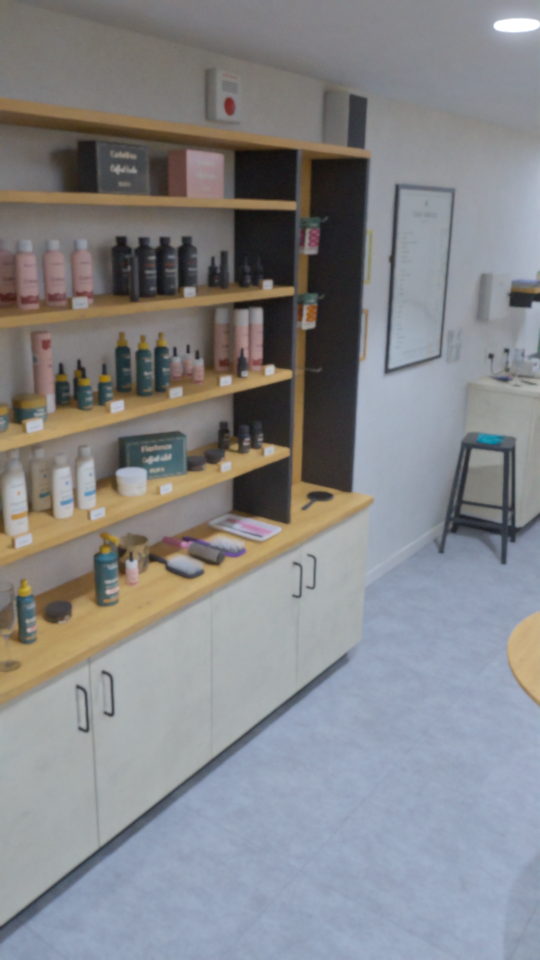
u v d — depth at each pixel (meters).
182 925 2.184
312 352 3.264
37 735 2.044
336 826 2.549
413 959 2.099
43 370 2.102
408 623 3.825
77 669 2.114
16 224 2.098
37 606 2.326
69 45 2.123
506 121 4.227
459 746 2.946
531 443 4.657
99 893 2.280
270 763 2.833
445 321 4.371
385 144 3.510
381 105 3.422
